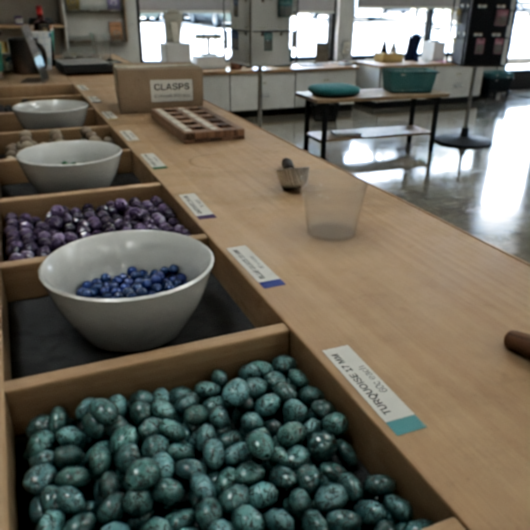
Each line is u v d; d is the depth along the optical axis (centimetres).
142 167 85.1
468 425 33.3
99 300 41.1
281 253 55.1
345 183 75.9
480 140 493.9
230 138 97.5
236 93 569.2
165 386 40.4
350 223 62.6
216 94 561.7
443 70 653.2
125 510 29.8
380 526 28.7
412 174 407.6
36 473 31.5
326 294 47.6
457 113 624.4
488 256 55.1
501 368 38.4
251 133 102.6
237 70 562.1
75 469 31.6
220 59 569.3
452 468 30.2
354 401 35.4
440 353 40.0
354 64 664.9
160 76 116.4
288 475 31.6
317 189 73.4
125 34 554.3
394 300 46.9
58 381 37.0
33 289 54.0
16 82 156.6
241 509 29.5
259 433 32.5
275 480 31.8
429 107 656.2
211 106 126.8
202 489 30.6
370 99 430.8
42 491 30.4
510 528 26.8
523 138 516.8
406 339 41.5
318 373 39.5
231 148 92.4
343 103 620.0
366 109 639.6
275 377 39.7
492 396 35.7
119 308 41.6
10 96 151.0
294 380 39.7
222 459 32.9
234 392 36.3
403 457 31.2
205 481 30.9
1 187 85.1
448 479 29.5
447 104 676.1
